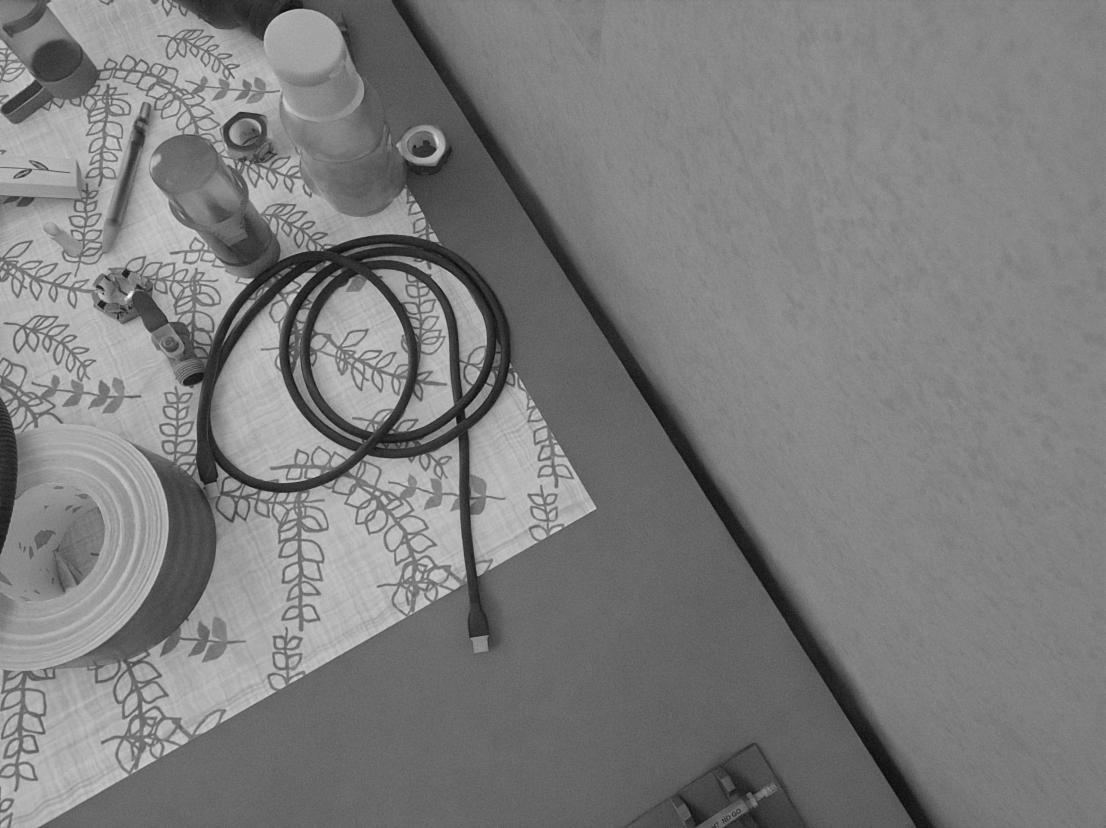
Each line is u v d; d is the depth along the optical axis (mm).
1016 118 194
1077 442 229
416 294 582
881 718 499
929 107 217
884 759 534
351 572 520
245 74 643
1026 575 284
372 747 489
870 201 260
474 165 618
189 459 544
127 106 633
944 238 237
